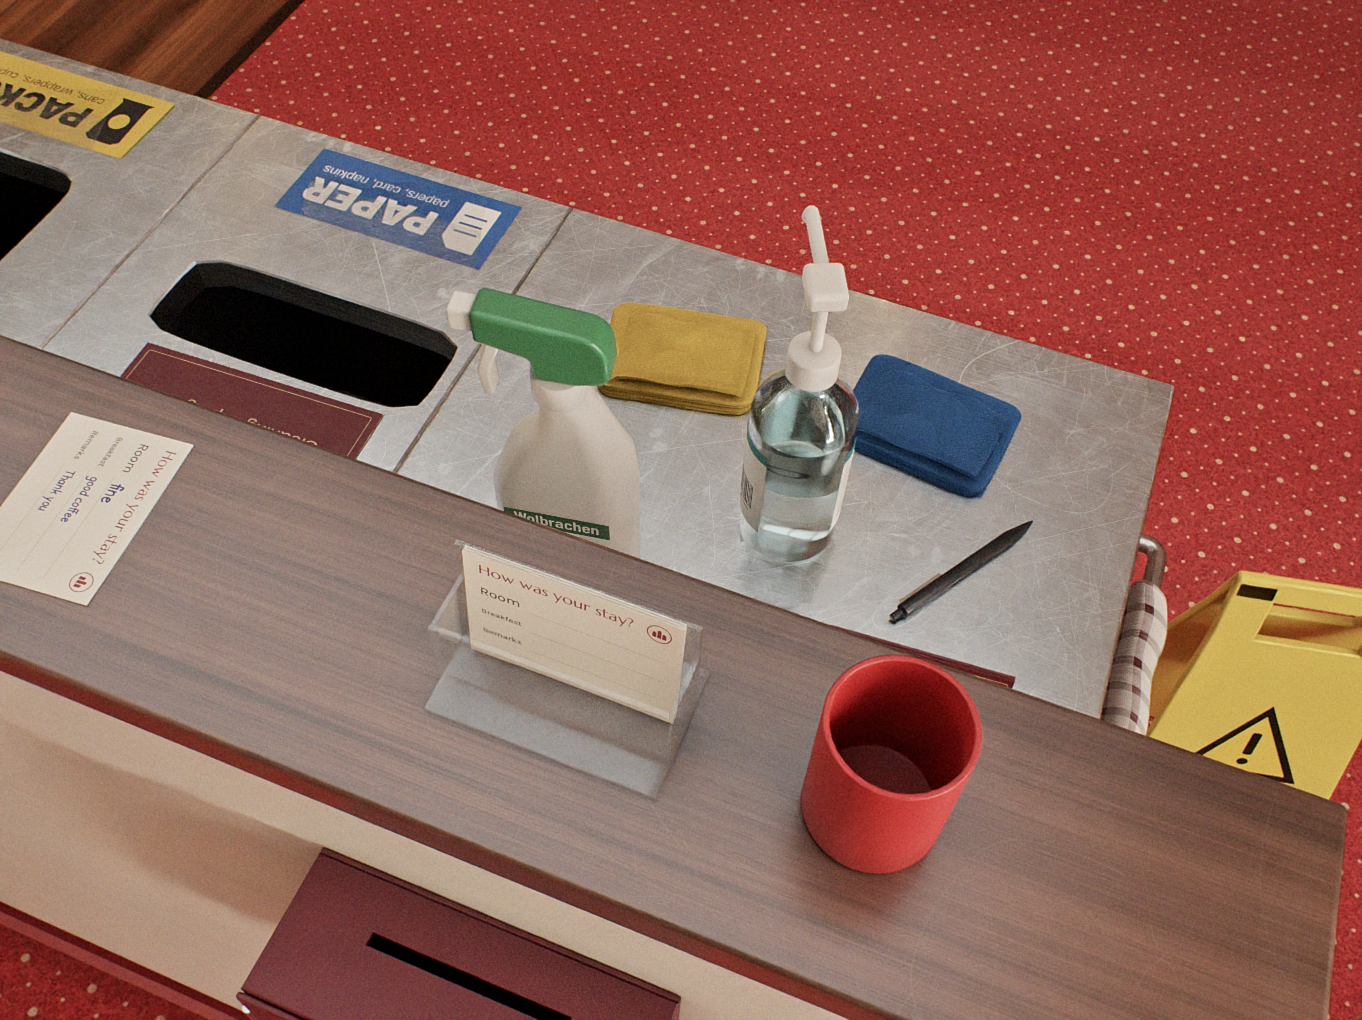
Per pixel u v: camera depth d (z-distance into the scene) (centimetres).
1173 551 205.2
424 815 56.5
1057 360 103.0
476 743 58.6
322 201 111.4
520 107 265.4
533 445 77.0
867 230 246.7
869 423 95.9
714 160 257.4
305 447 68.2
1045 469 96.5
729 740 59.0
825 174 255.9
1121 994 52.9
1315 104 273.4
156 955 138.5
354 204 111.3
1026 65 278.5
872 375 99.9
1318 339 233.3
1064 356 103.3
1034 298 237.3
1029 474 96.2
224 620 62.0
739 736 59.2
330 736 58.6
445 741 58.6
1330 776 147.4
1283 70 280.1
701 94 269.6
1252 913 55.0
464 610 62.7
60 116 117.0
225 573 63.5
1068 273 241.4
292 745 58.3
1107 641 88.0
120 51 272.5
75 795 87.5
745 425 98.2
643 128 262.6
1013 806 57.6
